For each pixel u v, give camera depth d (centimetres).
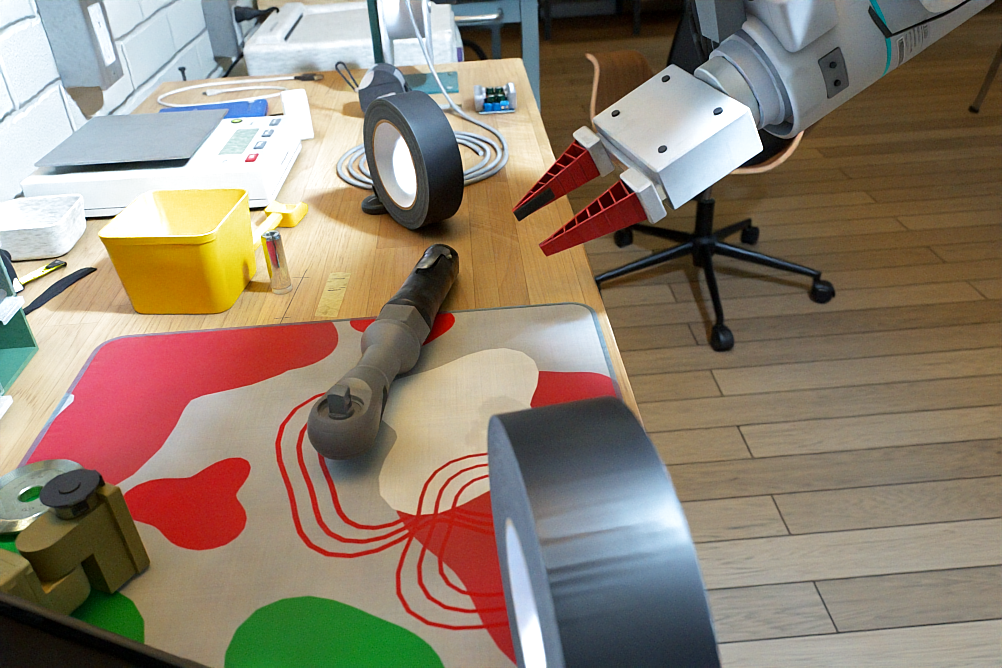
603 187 315.4
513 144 94.6
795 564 155.9
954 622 143.4
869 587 150.6
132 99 119.6
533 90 208.8
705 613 22.8
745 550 159.4
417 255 71.8
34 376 58.6
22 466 49.8
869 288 241.3
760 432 188.9
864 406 195.0
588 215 54.8
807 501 169.7
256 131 88.9
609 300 242.9
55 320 65.2
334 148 96.5
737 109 53.0
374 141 75.8
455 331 60.4
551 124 381.8
